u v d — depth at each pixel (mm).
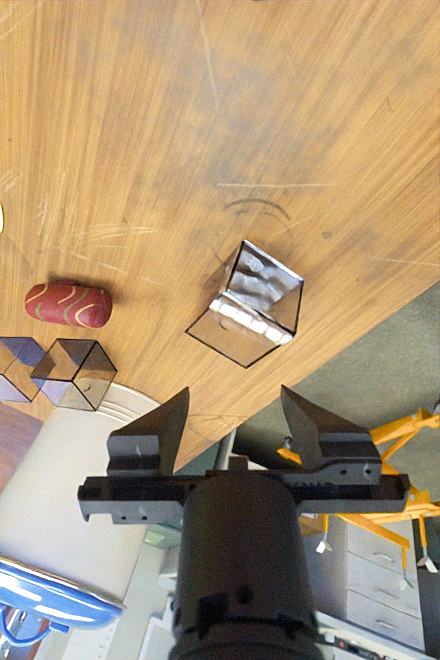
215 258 387
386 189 293
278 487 176
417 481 2363
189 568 147
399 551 2256
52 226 416
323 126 273
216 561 142
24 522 489
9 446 4223
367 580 2074
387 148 272
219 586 134
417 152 269
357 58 240
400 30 225
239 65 259
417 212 300
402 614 2045
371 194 299
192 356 524
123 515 206
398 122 259
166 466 220
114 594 502
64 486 520
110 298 456
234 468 177
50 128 331
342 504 188
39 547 470
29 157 359
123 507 194
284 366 486
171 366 556
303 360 467
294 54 247
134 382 620
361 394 1883
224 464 2141
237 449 2718
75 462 543
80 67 288
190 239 378
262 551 144
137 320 498
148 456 205
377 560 2166
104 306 444
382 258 337
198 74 270
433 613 2632
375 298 371
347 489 196
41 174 369
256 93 269
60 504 505
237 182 321
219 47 255
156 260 411
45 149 348
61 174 363
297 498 189
